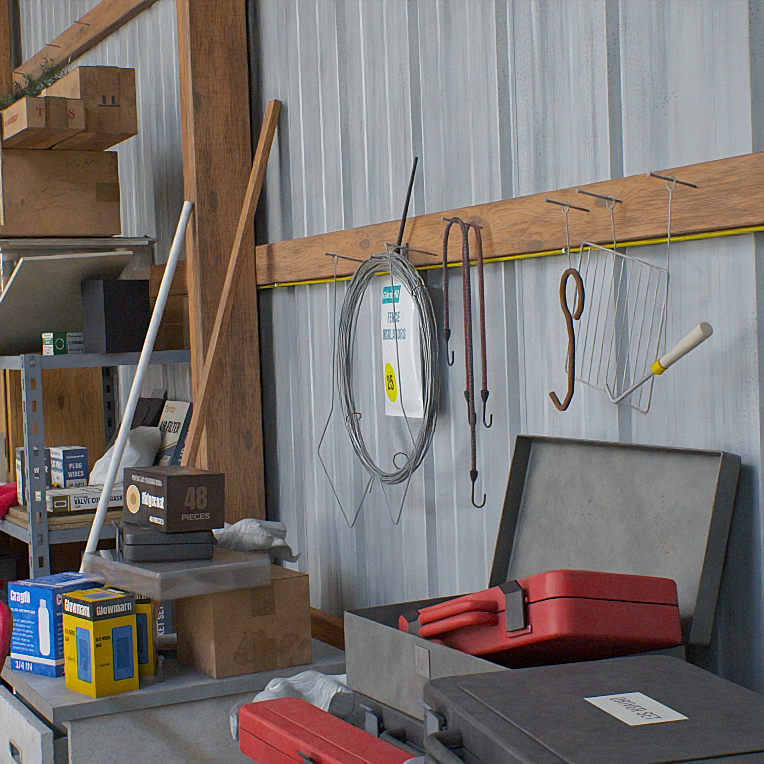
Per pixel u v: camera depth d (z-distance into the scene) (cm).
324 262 292.3
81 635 253.8
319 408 307.4
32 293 324.7
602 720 138.4
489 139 240.3
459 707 146.4
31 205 342.3
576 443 216.5
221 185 321.2
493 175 239.7
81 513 327.4
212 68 319.9
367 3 278.0
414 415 256.9
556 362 225.7
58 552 466.6
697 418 195.7
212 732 259.8
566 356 212.3
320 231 302.5
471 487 251.2
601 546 206.1
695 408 196.0
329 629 298.9
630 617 174.8
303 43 305.6
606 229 205.8
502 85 237.4
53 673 267.7
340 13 290.9
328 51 294.7
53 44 474.3
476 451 249.1
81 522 324.6
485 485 247.5
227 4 321.3
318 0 298.5
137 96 409.5
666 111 198.5
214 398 321.1
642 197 198.0
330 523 305.1
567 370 223.1
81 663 254.3
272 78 321.5
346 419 271.0
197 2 318.1
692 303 195.5
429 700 154.7
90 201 348.8
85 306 328.5
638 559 198.3
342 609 302.5
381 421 281.3
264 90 326.5
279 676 264.8
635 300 197.3
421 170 264.9
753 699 145.2
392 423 277.1
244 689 261.7
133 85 324.0
